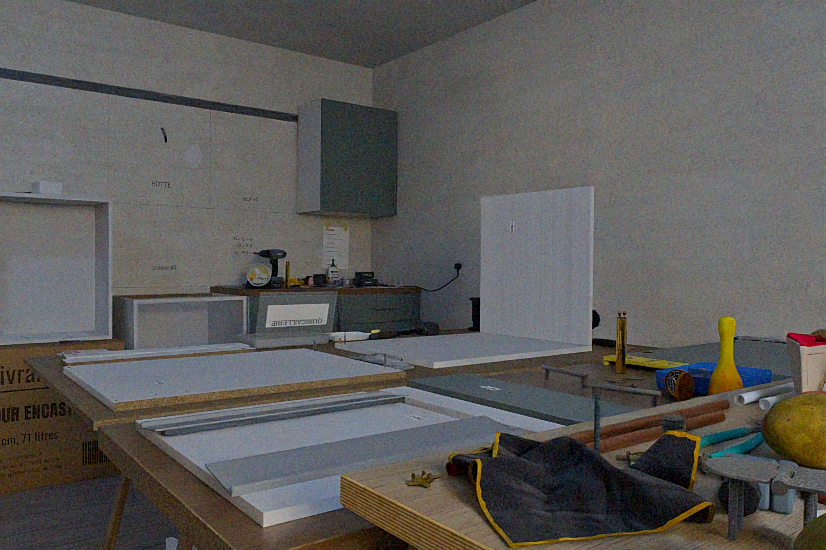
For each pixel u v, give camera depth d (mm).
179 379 1575
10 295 3384
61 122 3636
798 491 575
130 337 3367
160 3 3666
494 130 3846
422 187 4391
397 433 962
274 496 738
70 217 3545
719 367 1327
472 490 571
